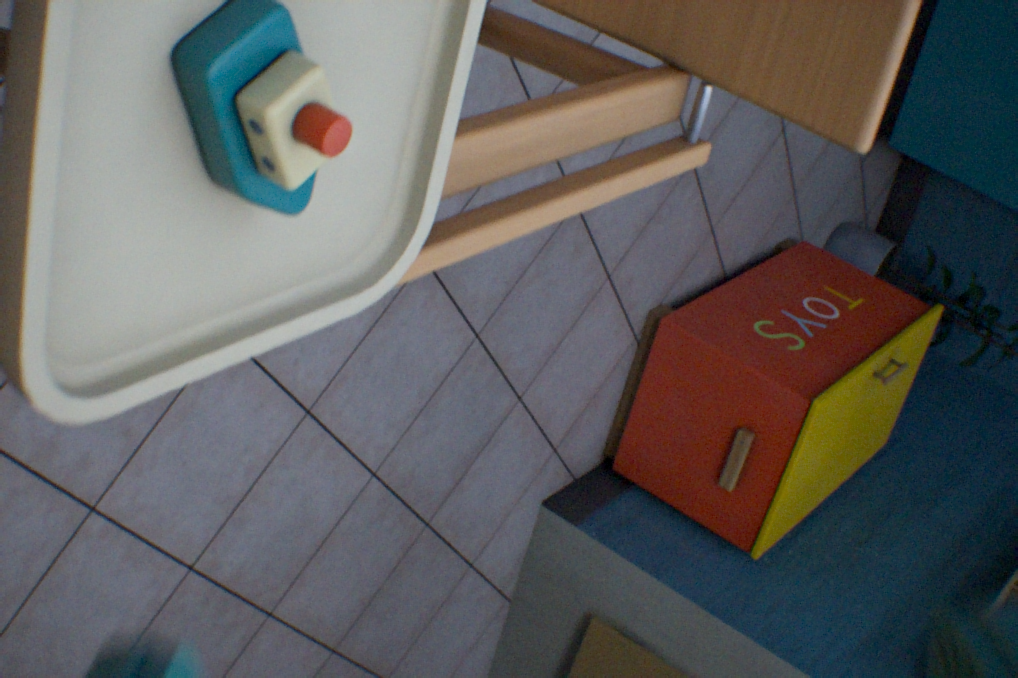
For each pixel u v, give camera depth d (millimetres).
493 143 810
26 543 1818
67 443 1795
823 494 3343
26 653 1926
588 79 991
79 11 504
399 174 724
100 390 602
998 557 3378
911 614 3111
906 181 4150
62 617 1957
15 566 1821
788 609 3037
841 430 3172
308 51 621
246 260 658
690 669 3047
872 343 3216
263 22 554
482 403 2696
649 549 3116
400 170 723
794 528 3302
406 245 736
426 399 2514
